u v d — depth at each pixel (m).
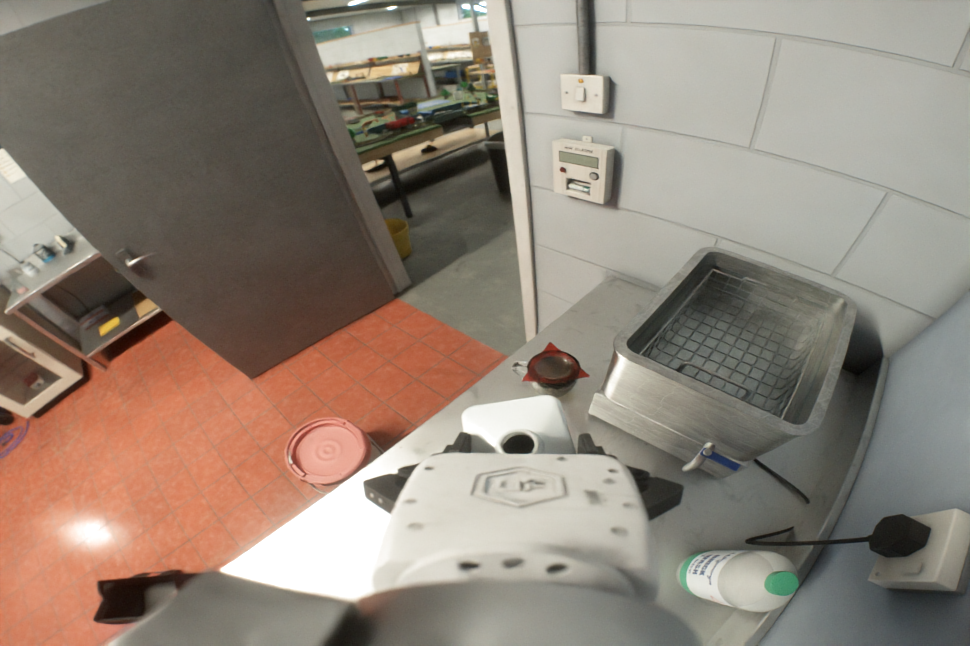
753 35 0.358
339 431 1.357
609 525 0.114
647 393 0.475
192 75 0.880
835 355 0.400
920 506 0.250
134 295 2.338
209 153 1.103
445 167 3.751
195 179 1.129
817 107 0.384
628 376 0.475
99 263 2.116
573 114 0.663
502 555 0.089
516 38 0.581
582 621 0.051
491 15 0.550
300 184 1.426
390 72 5.944
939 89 0.253
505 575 0.089
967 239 0.346
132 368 2.013
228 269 1.441
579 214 0.874
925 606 0.148
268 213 1.415
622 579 0.086
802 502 0.469
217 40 0.844
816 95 0.372
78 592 0.916
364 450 1.261
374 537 0.519
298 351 1.980
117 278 2.275
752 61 0.391
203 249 1.314
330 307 1.951
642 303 0.855
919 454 0.313
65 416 1.731
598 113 0.608
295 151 1.317
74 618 0.815
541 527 0.114
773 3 0.303
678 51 0.444
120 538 1.161
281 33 0.981
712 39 0.398
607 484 0.148
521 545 0.092
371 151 2.309
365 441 1.290
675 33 0.421
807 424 0.340
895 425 0.410
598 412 0.620
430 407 1.663
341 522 0.541
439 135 2.604
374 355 1.925
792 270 0.613
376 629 0.052
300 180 1.414
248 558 0.486
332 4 6.461
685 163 0.604
